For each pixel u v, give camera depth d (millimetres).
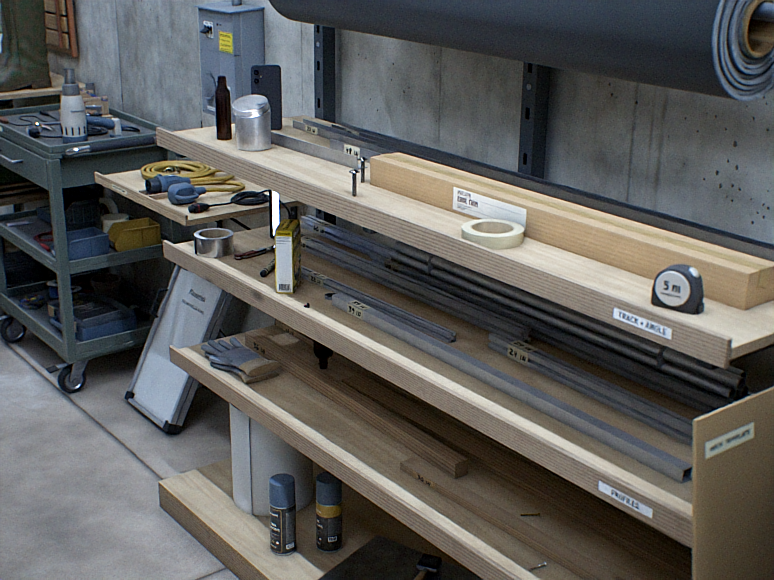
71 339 3780
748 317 1684
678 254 1786
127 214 4235
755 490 1637
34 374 4045
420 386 2162
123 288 4398
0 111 4096
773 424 1638
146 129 3916
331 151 2581
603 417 2036
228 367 2932
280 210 3450
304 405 2755
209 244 2862
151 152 3802
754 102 2045
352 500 3085
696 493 1550
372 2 2286
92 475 3364
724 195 2138
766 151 2046
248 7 3294
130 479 3344
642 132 2265
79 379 3888
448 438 2559
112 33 4152
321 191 2301
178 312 3740
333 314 2507
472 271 2550
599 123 2351
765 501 1658
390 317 2425
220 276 2733
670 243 1827
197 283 3702
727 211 2140
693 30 1678
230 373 2929
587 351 2273
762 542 1671
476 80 2626
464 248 1973
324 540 2829
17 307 4121
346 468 2442
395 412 2695
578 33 1864
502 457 2477
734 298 1719
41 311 4179
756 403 1603
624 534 2189
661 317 1646
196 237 2876
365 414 2665
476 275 2533
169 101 3896
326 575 2746
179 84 3812
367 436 2604
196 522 3014
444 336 2372
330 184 2398
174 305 3768
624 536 2182
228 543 2879
